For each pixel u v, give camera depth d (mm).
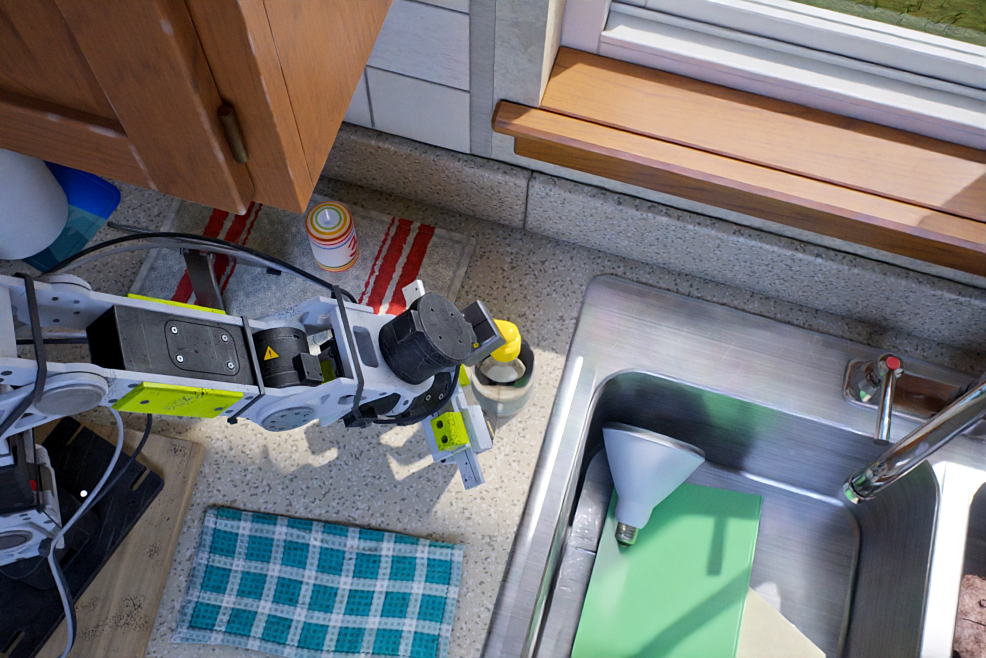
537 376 1093
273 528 1026
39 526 881
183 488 1029
